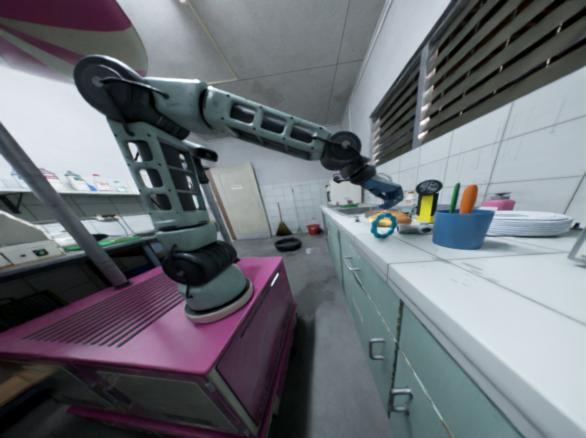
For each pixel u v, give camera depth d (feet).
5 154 1.297
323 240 8.077
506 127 1.578
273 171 8.957
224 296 1.211
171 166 0.938
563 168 1.267
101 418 1.465
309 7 3.001
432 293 0.557
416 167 2.951
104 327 1.236
